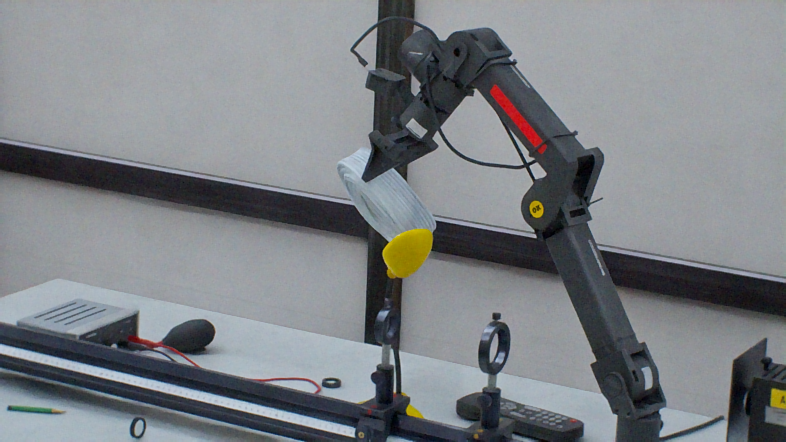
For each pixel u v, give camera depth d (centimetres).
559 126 294.9
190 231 432.6
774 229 370.8
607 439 304.3
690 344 382.9
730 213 374.2
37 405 307.2
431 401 317.1
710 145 373.6
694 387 384.1
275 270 424.1
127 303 359.2
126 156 436.9
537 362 399.0
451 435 279.6
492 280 400.3
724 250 376.1
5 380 317.3
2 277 459.7
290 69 413.3
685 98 374.2
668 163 378.2
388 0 396.7
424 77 304.7
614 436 305.7
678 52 373.2
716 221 375.8
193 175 427.1
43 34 441.4
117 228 441.6
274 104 416.7
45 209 450.1
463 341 406.0
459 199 400.4
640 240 383.8
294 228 420.0
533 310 397.3
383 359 283.0
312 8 408.2
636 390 289.5
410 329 411.3
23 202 452.7
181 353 324.3
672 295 380.0
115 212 441.1
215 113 424.0
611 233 386.3
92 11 434.1
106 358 305.5
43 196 449.7
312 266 419.6
